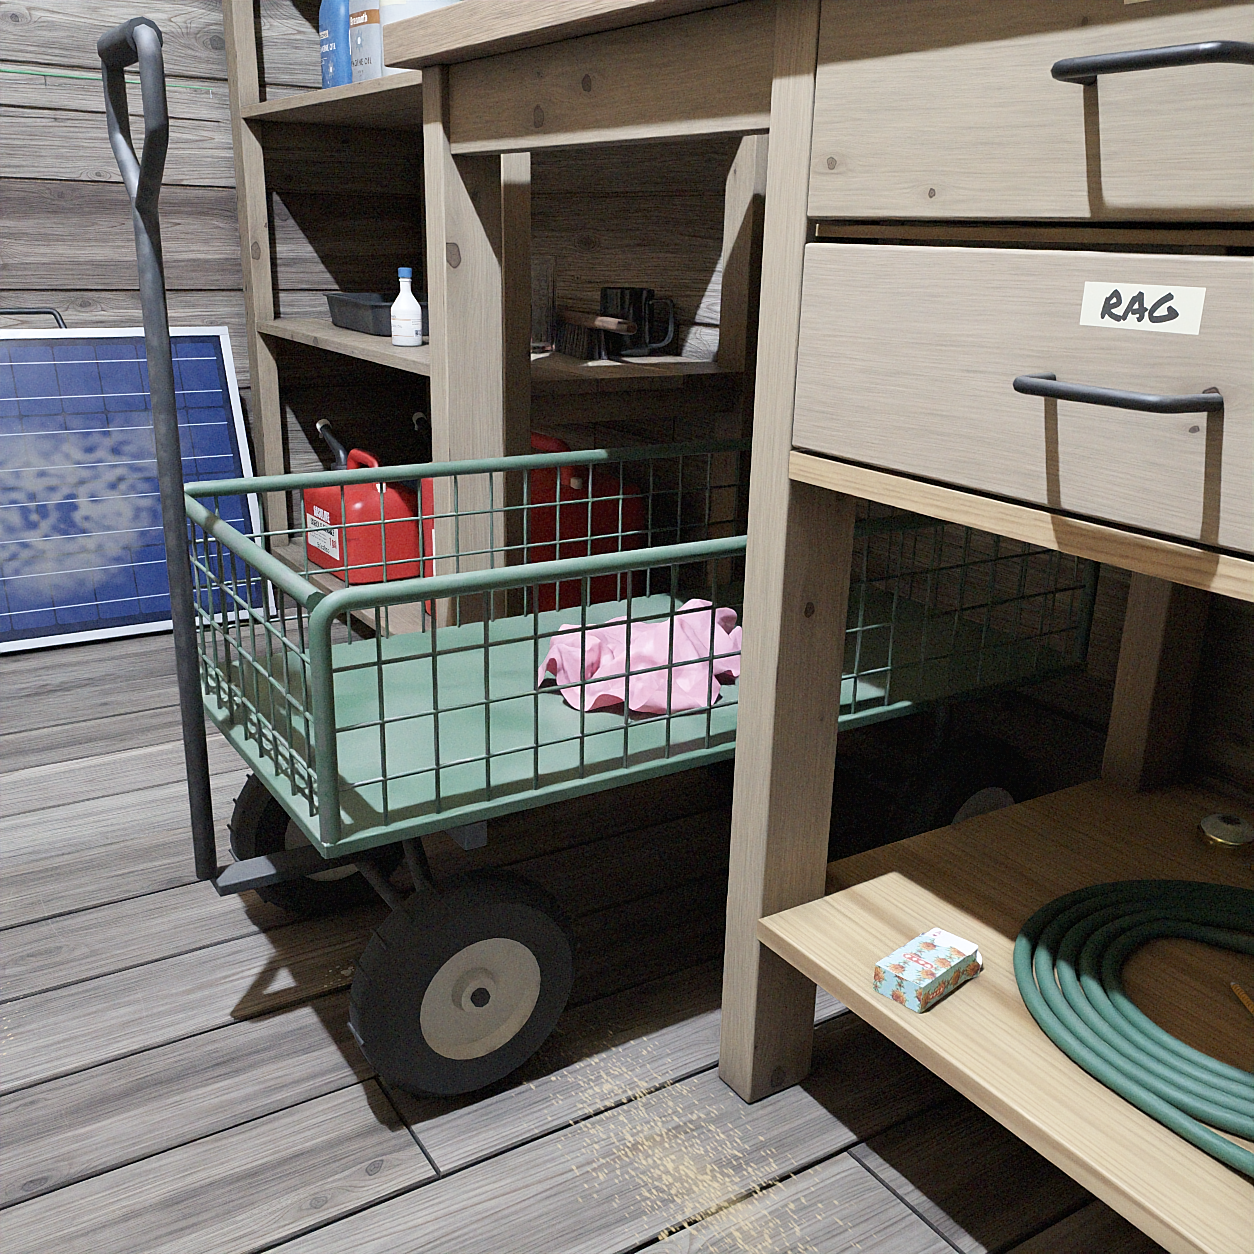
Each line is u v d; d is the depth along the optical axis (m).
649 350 1.927
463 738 1.085
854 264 0.803
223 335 2.303
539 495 1.819
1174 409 0.595
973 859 1.112
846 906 1.029
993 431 0.727
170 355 0.945
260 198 2.354
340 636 2.238
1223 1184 0.738
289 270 2.512
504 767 1.029
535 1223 0.933
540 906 1.039
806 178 0.833
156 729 1.812
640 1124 1.038
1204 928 0.987
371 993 0.981
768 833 0.984
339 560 2.304
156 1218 0.930
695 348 1.927
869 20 0.762
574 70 1.070
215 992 1.200
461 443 1.389
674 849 1.498
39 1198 0.946
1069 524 0.694
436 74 1.269
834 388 0.836
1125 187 0.633
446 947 0.995
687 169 1.878
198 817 1.055
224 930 1.305
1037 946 0.961
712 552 1.011
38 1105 1.045
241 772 1.679
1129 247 1.276
